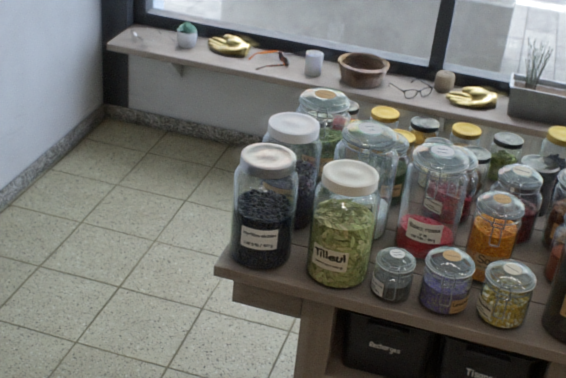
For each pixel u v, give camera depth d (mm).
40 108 3402
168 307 2852
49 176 3494
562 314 1639
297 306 1825
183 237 3206
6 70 3104
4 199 3272
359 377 1895
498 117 3272
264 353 2701
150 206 3367
